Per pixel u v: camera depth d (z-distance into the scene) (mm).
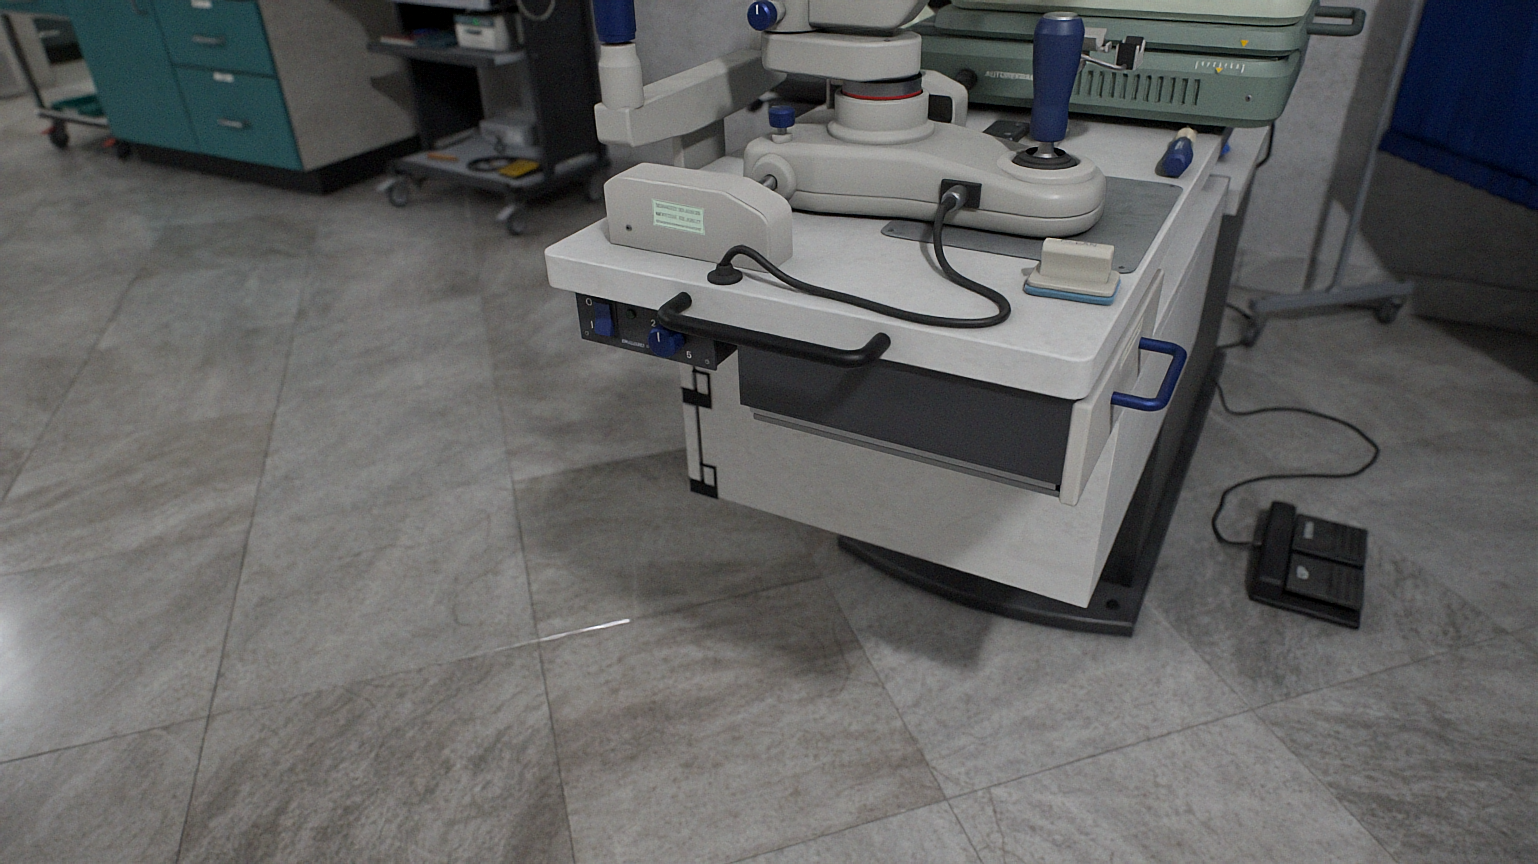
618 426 2044
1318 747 1309
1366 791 1249
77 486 1904
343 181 3418
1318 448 1911
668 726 1365
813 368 687
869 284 684
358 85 3379
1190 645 1474
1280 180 2407
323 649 1510
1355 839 1192
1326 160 2341
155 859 1208
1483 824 1205
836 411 695
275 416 2114
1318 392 2092
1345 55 2227
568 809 1255
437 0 2787
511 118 3462
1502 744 1305
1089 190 730
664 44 3037
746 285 688
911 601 1569
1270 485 1812
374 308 2574
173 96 3395
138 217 3229
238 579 1656
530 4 2793
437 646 1509
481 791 1281
